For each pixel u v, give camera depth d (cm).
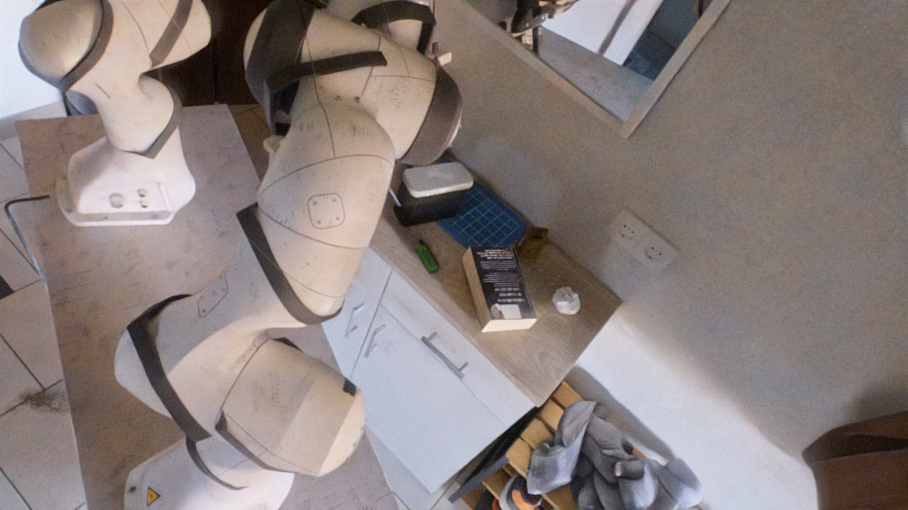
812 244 91.1
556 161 115.7
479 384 113.8
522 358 105.2
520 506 136.4
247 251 46.8
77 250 92.9
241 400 49.7
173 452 72.2
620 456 127.2
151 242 97.8
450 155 133.5
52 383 155.8
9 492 138.9
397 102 50.6
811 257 92.3
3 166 190.4
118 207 95.5
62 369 81.6
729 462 127.2
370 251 115.1
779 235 93.8
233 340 48.8
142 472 76.2
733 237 99.2
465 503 162.0
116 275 92.3
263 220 45.7
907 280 85.0
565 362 107.7
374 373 145.1
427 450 148.1
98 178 92.7
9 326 161.2
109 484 75.0
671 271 111.1
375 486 85.0
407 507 164.9
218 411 49.8
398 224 115.5
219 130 117.8
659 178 102.6
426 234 116.2
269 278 45.8
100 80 75.3
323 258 46.1
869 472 89.6
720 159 93.7
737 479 128.3
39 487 141.3
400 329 123.8
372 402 156.0
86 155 94.2
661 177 102.2
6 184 186.8
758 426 116.8
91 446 77.0
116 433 78.8
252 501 70.8
